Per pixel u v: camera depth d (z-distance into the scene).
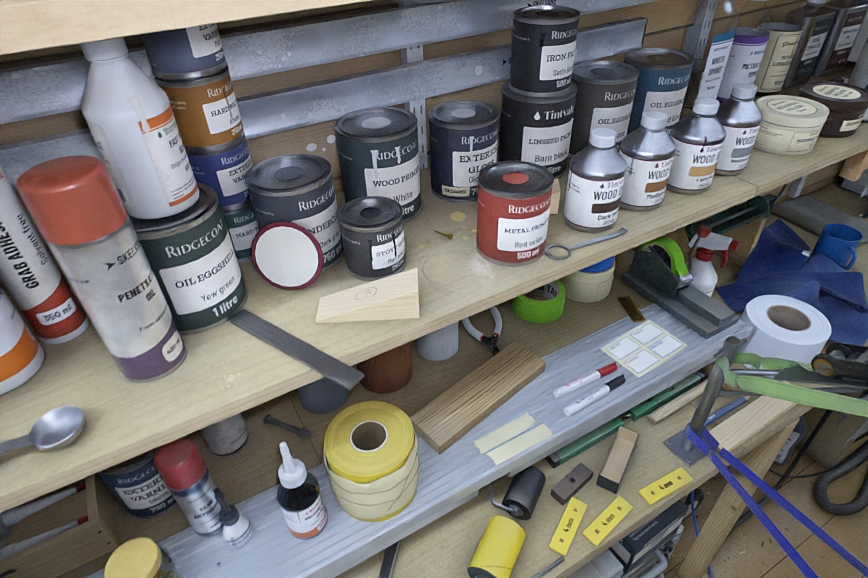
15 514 0.755
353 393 0.956
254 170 0.636
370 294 0.602
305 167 0.645
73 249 0.440
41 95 0.571
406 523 0.776
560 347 1.029
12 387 0.534
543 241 0.672
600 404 0.920
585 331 1.062
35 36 0.280
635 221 0.745
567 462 0.988
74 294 0.655
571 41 0.733
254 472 0.838
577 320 1.087
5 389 0.531
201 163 0.612
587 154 0.683
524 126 0.790
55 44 0.286
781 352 1.082
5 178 0.500
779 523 1.672
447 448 0.857
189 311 0.575
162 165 0.504
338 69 0.754
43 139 0.597
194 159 0.611
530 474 0.914
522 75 0.761
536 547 0.869
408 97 0.786
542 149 0.805
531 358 0.976
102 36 0.294
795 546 1.616
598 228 0.719
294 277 0.641
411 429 0.752
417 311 0.595
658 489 0.937
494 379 0.939
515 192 0.613
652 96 0.890
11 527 0.769
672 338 1.036
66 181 0.415
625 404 0.944
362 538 0.753
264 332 0.586
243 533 0.734
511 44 0.836
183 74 0.552
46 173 0.427
